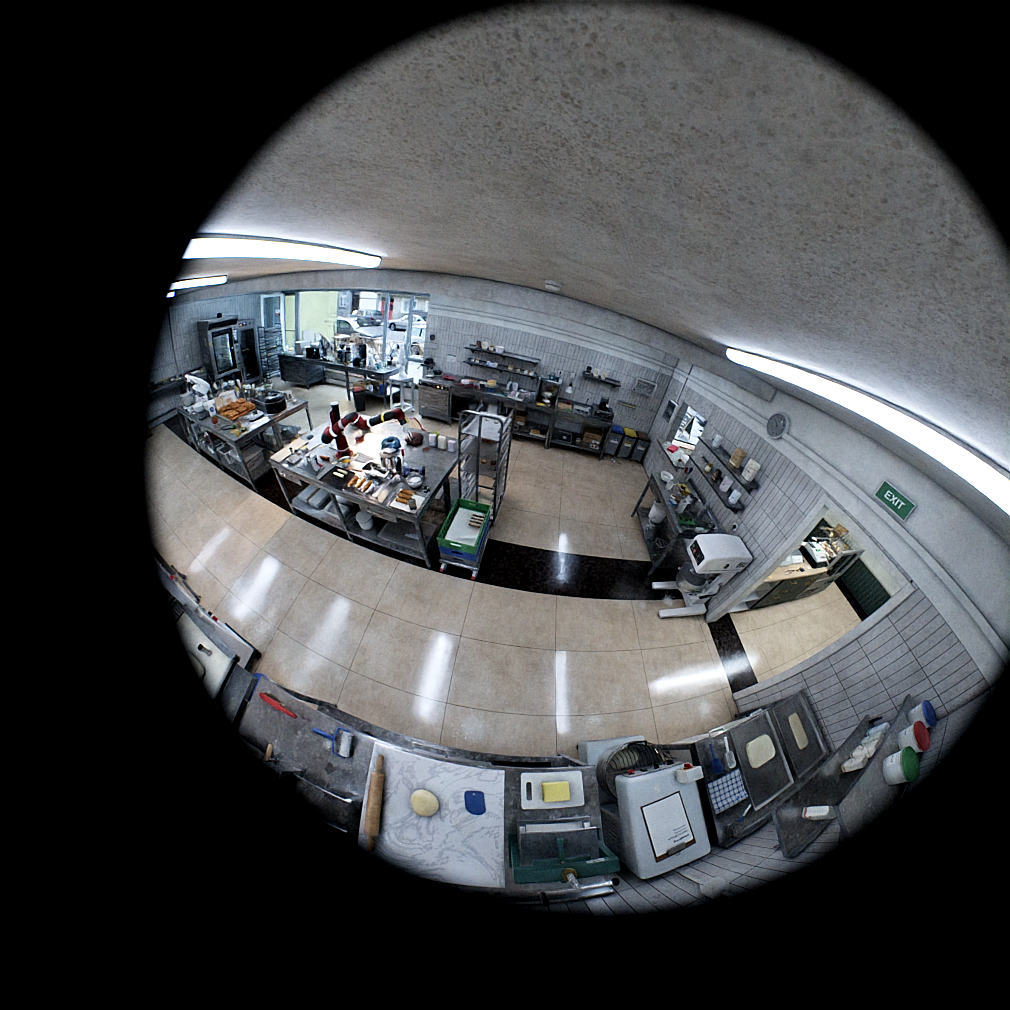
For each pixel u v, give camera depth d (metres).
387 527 2.013
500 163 0.176
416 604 1.683
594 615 2.295
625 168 0.168
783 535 1.925
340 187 0.136
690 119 0.078
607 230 0.364
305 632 0.853
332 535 1.707
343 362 3.529
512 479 3.828
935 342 0.122
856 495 1.283
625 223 0.315
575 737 1.179
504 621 1.928
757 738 0.757
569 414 4.690
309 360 3.151
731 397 3.150
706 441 3.225
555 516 3.445
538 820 0.330
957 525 0.494
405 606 1.612
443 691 1.167
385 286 1.405
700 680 1.813
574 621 2.170
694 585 2.263
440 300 3.801
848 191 0.068
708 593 2.465
